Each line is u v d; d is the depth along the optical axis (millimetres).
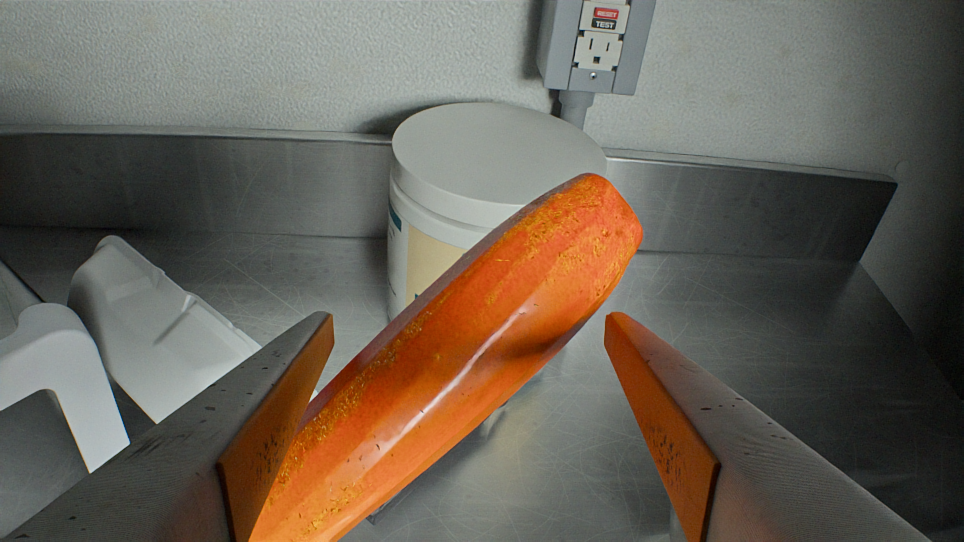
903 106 560
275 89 527
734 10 501
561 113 525
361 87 531
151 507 78
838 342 546
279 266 558
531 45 516
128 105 525
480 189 397
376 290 545
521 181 409
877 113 564
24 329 288
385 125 554
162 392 347
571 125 483
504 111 491
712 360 515
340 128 553
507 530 383
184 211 569
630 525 392
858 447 453
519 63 525
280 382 124
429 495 397
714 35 515
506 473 415
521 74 531
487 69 527
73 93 514
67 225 570
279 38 500
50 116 523
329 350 168
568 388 478
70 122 530
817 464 88
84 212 563
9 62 491
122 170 539
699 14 503
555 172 423
